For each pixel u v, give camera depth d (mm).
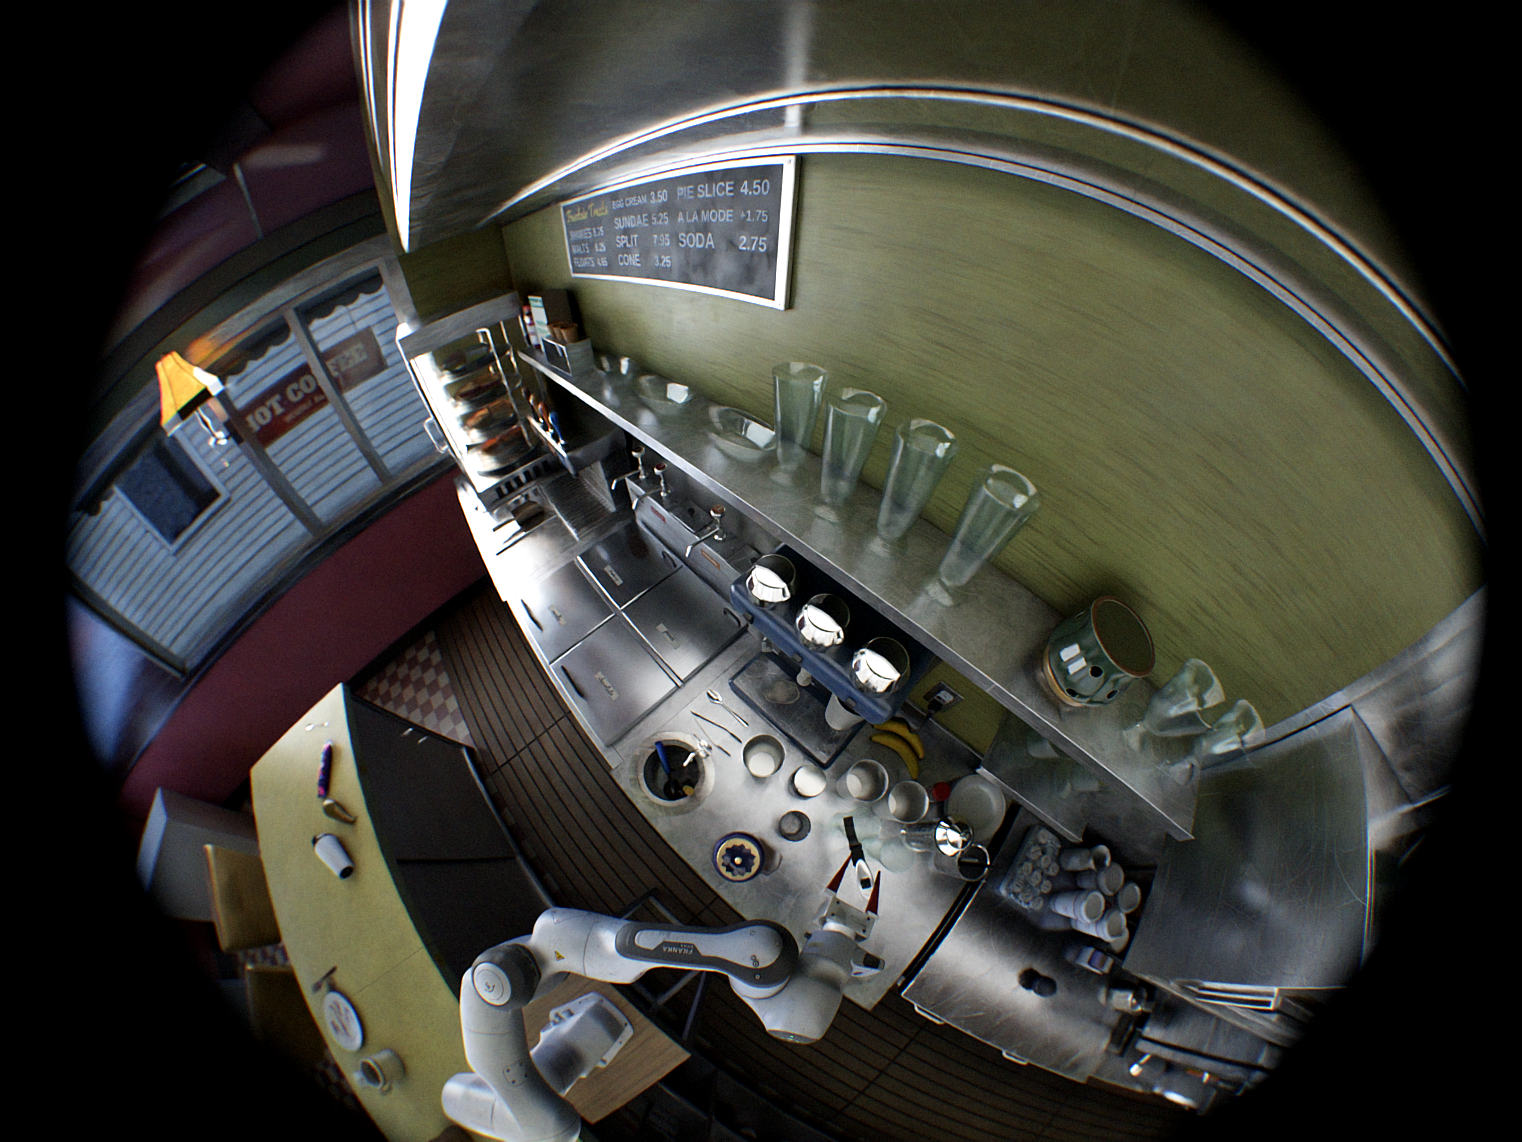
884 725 920
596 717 873
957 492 500
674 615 1094
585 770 1524
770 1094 585
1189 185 68
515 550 1243
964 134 168
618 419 726
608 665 972
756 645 1082
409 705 1533
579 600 1099
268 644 883
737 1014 862
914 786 708
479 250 1025
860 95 132
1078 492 365
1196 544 269
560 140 203
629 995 470
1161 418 248
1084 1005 359
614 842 1325
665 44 76
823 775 746
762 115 187
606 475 1257
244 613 729
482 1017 199
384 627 1559
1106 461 319
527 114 123
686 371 780
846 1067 684
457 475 1596
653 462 1191
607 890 1176
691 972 911
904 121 162
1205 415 208
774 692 948
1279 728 211
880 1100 538
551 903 1008
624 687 936
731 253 485
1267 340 123
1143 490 299
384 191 466
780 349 569
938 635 437
